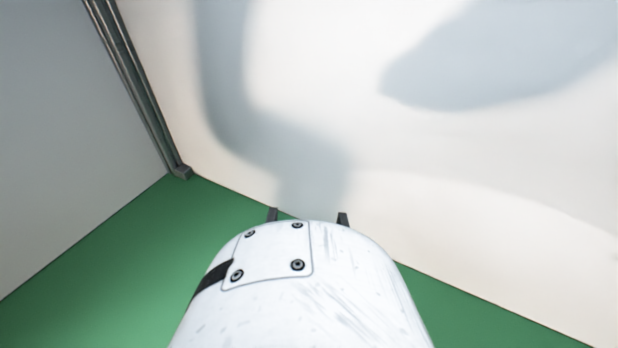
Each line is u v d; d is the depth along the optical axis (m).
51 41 0.315
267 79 0.319
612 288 0.303
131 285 0.391
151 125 0.466
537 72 0.201
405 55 0.233
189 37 0.328
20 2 0.280
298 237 0.073
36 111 0.325
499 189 0.282
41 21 0.301
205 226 0.483
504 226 0.311
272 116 0.358
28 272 0.380
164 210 0.502
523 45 0.194
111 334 0.342
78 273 0.397
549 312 0.379
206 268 0.422
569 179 0.243
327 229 0.079
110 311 0.362
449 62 0.222
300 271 0.061
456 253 0.382
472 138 0.257
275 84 0.319
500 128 0.240
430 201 0.336
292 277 0.059
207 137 0.465
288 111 0.339
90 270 0.402
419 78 0.241
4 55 0.283
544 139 0.230
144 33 0.359
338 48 0.255
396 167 0.323
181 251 0.441
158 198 0.523
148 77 0.422
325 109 0.311
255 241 0.074
